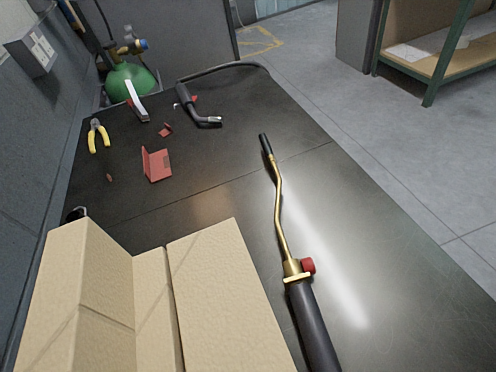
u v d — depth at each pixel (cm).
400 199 138.9
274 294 36.4
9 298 39.3
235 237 38.2
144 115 73.1
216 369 27.7
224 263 35.8
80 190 59.9
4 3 67.9
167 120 73.2
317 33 307.2
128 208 53.1
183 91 76.1
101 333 25.4
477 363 27.8
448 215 127.9
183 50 118.5
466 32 200.1
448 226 124.2
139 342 30.9
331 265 37.6
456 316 30.8
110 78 95.8
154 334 31.2
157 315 32.7
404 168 152.0
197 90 81.9
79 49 110.2
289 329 33.1
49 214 54.4
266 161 54.6
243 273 34.3
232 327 30.1
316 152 53.6
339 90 218.7
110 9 100.3
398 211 41.2
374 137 173.8
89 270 27.4
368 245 38.5
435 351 29.1
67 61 93.1
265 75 80.1
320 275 36.9
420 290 33.3
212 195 51.1
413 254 36.4
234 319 30.7
